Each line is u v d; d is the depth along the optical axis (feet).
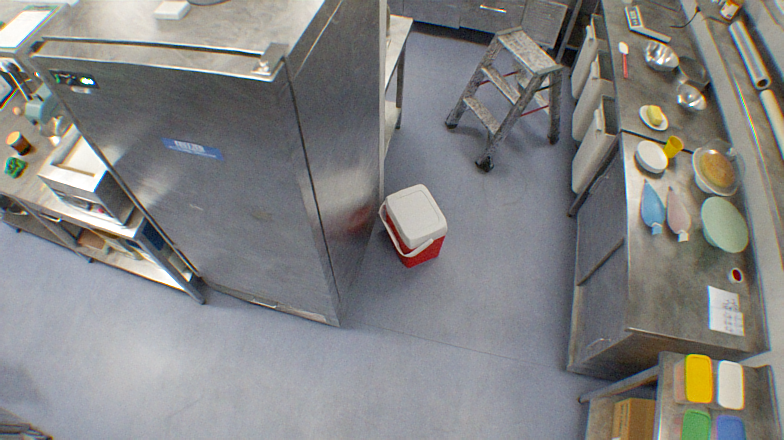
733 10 5.702
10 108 6.568
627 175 5.963
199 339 7.533
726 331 4.682
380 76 5.771
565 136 10.191
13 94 6.750
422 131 10.105
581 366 6.508
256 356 7.432
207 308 7.841
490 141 8.960
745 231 5.147
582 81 9.868
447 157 9.736
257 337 7.607
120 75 2.872
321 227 4.734
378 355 7.518
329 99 3.845
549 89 8.328
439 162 9.659
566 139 10.142
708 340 4.688
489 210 9.064
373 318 7.857
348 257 6.574
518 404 7.097
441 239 7.784
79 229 7.787
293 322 7.775
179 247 5.961
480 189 9.324
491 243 8.676
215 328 7.654
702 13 6.030
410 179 9.409
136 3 3.149
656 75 7.230
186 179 4.053
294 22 2.918
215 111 3.005
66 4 5.478
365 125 5.581
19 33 5.100
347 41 3.911
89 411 6.673
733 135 6.200
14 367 6.931
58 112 5.256
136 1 3.167
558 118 9.388
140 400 6.880
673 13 8.586
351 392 7.179
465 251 8.575
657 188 5.867
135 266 7.439
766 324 4.570
